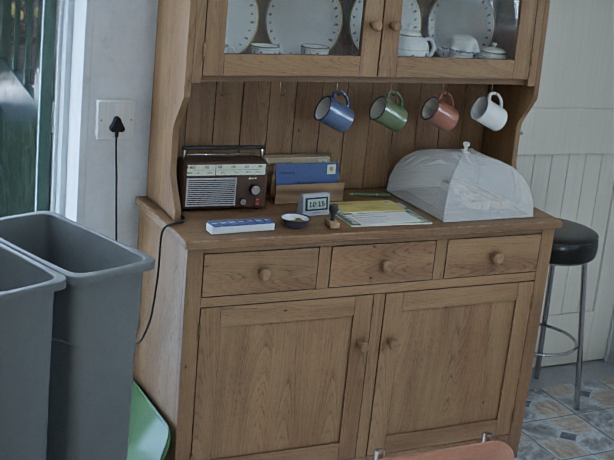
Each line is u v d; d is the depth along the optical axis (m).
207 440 3.618
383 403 3.861
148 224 3.692
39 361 2.982
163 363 3.634
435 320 3.857
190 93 3.710
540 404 4.644
